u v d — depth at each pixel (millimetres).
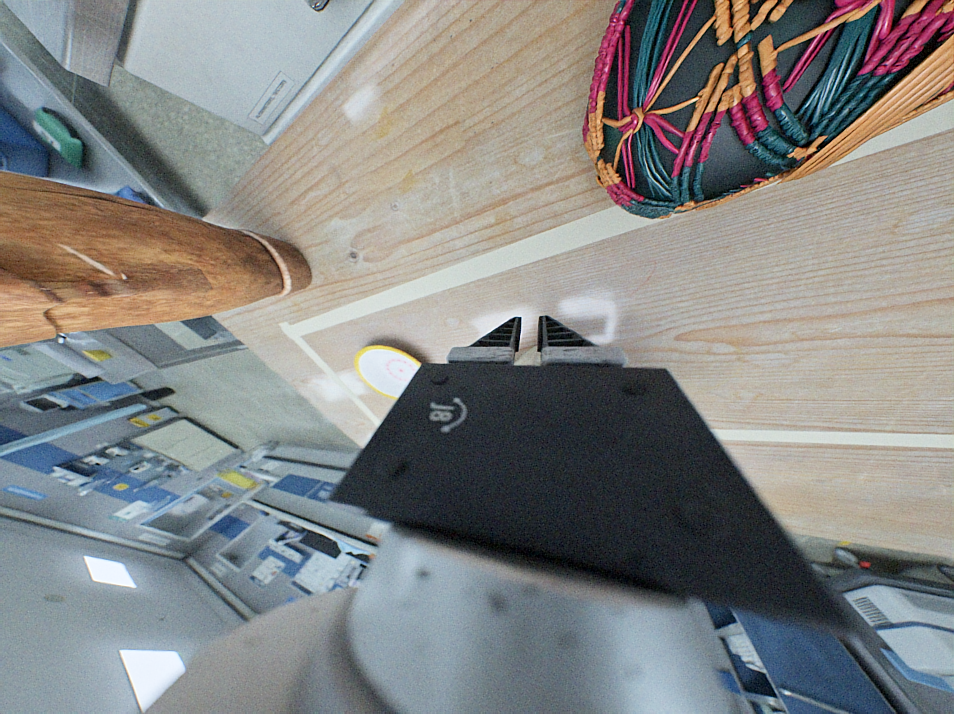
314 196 334
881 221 204
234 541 4995
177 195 1169
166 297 247
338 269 409
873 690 1365
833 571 1753
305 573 3843
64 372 2899
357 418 826
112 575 3345
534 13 185
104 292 197
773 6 107
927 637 1195
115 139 1060
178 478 4916
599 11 176
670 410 52
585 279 305
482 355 86
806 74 116
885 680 1378
